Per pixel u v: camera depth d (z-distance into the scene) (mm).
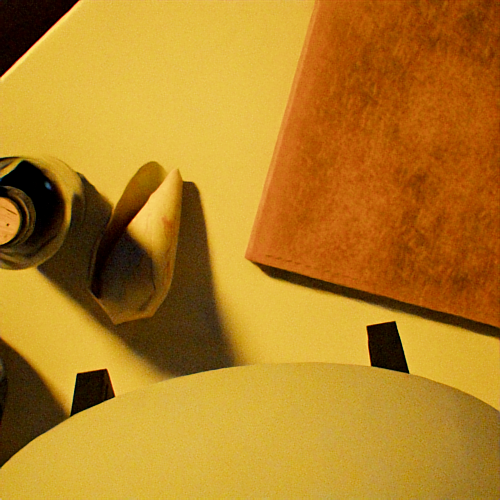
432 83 481
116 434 130
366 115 482
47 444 136
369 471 119
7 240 392
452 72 481
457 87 482
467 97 482
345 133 482
